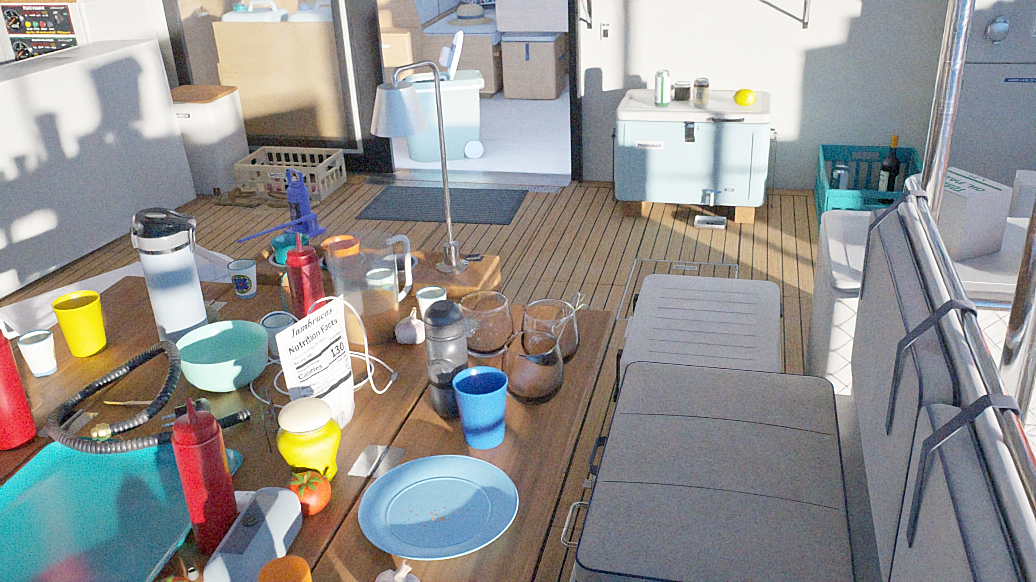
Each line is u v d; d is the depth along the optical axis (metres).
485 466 1.208
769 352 2.216
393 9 5.891
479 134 4.837
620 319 3.171
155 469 1.256
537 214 4.104
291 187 3.913
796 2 3.907
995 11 3.428
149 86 4.126
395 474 1.203
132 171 4.072
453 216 4.113
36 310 2.685
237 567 0.990
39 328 2.582
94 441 1.267
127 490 1.216
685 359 2.203
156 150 4.195
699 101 3.815
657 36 4.107
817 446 1.695
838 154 4.057
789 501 1.552
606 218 4.024
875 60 3.930
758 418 1.772
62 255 3.761
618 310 3.240
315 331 1.267
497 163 4.792
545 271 3.551
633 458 1.684
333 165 4.609
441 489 1.185
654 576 1.422
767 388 1.874
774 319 2.366
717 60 4.089
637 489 1.600
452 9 6.657
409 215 4.146
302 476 1.160
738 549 1.455
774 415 1.781
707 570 1.423
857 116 4.047
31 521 1.168
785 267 3.489
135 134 4.072
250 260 1.744
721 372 1.947
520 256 3.704
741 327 2.335
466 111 4.765
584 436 2.552
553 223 3.998
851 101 4.026
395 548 1.077
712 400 1.835
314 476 1.162
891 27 3.859
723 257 3.597
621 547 1.475
